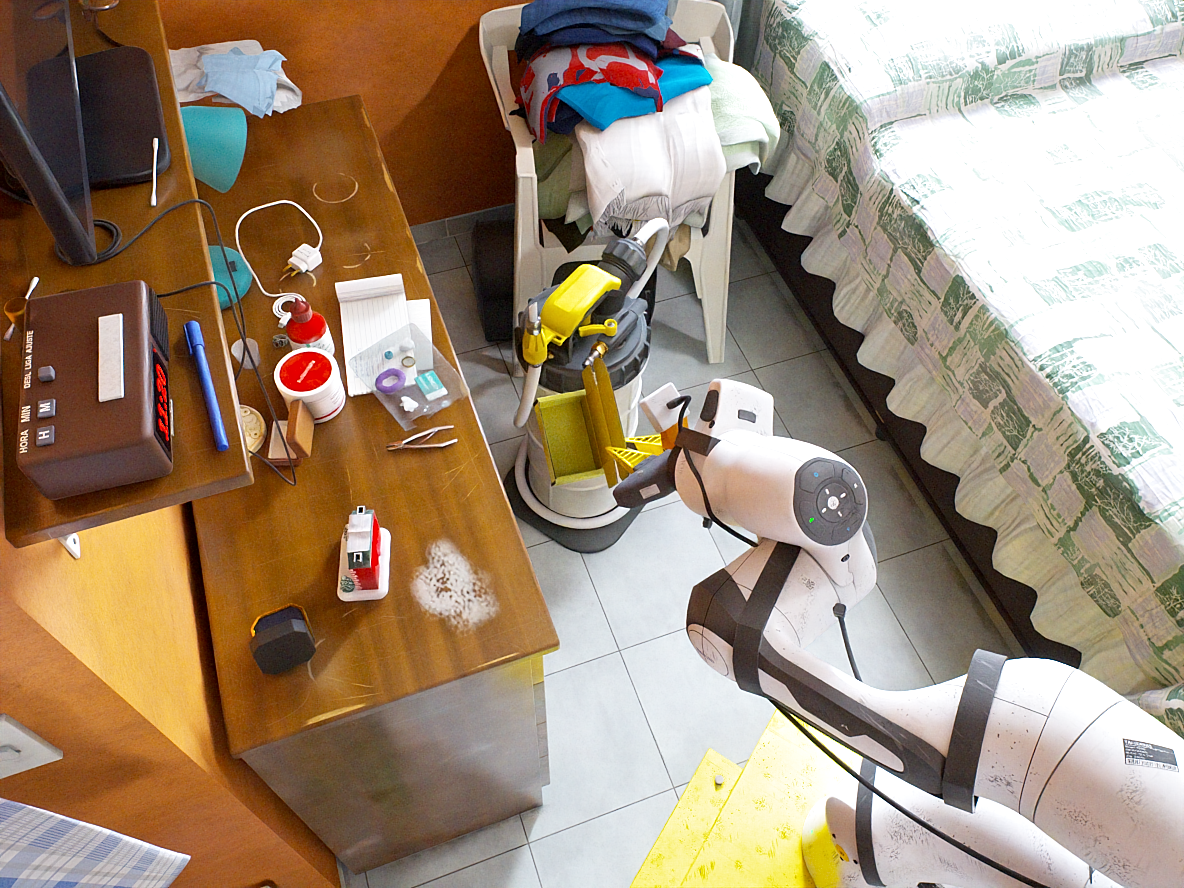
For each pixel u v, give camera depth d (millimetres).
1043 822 658
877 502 2430
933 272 2038
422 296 1616
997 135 2183
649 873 1913
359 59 2381
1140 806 609
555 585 2281
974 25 2200
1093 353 1805
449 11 2364
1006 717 669
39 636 798
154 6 1178
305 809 1492
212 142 1375
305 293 1614
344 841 1701
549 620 1289
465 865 1929
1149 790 611
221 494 1389
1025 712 666
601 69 2093
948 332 2033
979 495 2035
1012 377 1884
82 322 810
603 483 2221
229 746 1187
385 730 1346
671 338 2725
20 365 861
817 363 2684
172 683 1107
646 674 2161
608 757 2055
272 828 1403
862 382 2489
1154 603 1691
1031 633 2091
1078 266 1953
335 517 1372
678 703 2125
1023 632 2118
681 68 2218
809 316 2671
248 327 1569
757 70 2496
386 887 1903
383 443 1445
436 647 1264
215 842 1351
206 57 1623
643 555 2331
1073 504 1812
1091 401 1750
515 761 1682
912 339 2161
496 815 1928
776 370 2667
